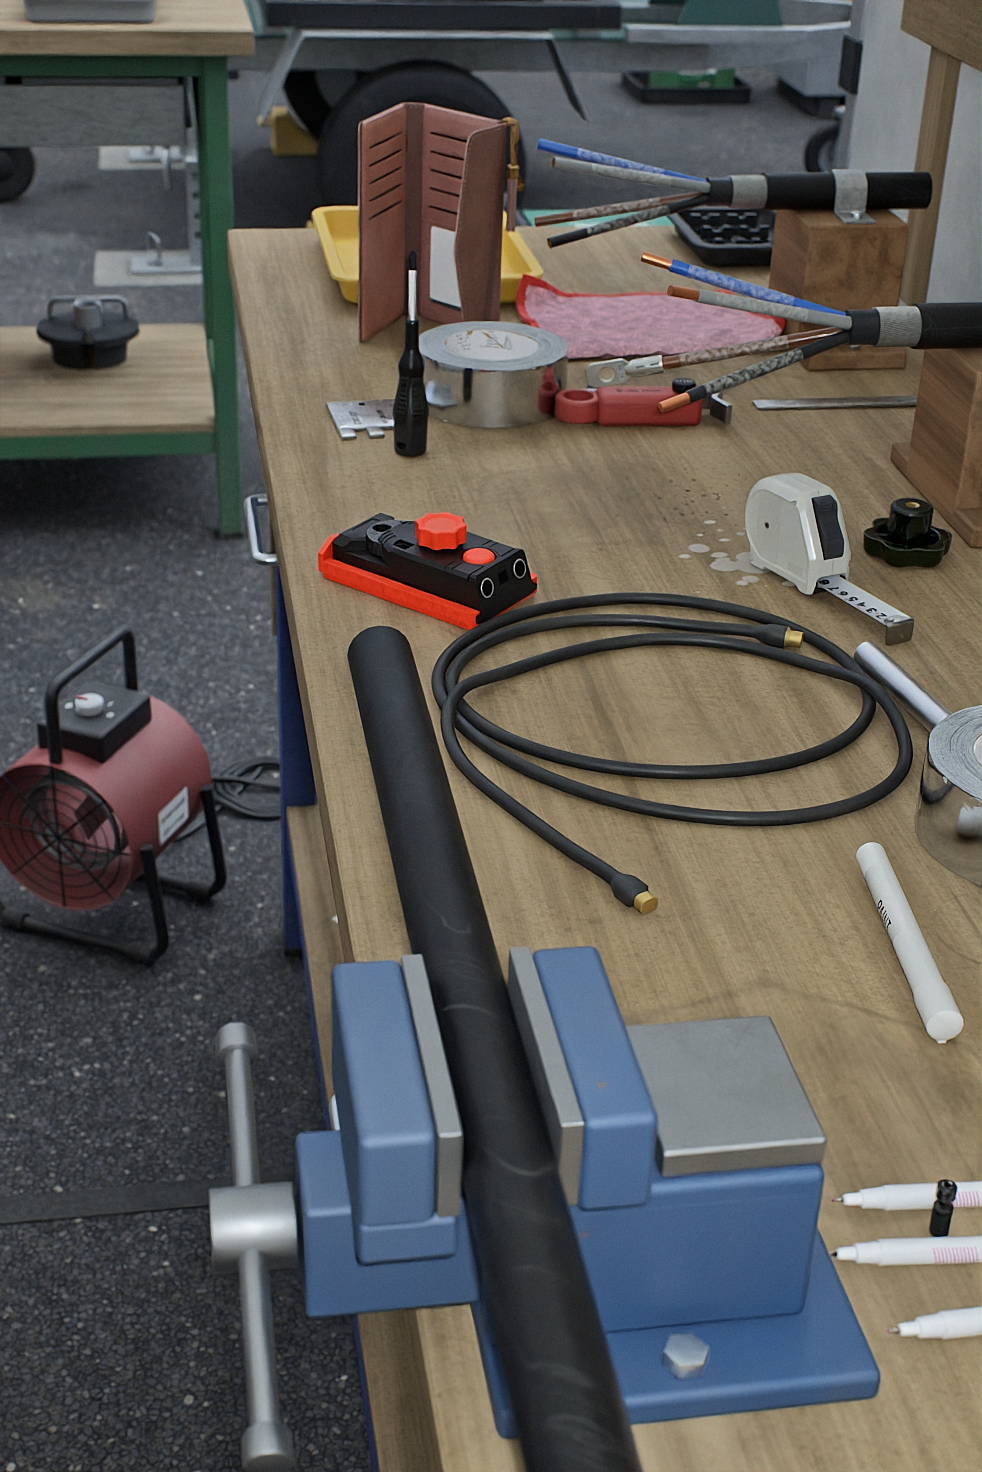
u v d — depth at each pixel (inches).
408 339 56.98
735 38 194.51
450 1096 25.47
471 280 65.79
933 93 70.06
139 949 93.34
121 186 222.97
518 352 63.47
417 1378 29.03
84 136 125.57
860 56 87.05
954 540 54.51
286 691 87.58
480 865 39.24
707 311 71.85
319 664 46.63
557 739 43.85
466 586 48.36
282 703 87.85
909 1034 34.93
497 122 65.13
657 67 198.93
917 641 48.85
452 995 27.74
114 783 89.62
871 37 84.47
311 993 79.38
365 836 40.04
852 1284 29.53
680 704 45.50
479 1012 27.28
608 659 47.39
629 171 64.84
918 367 67.63
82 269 193.88
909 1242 29.79
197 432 134.00
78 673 89.05
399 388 57.71
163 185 224.04
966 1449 26.89
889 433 61.80
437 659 47.07
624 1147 25.43
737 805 41.63
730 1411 27.13
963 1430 27.17
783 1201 26.94
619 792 41.93
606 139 252.73
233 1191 27.48
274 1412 25.13
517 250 74.83
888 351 67.05
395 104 185.42
